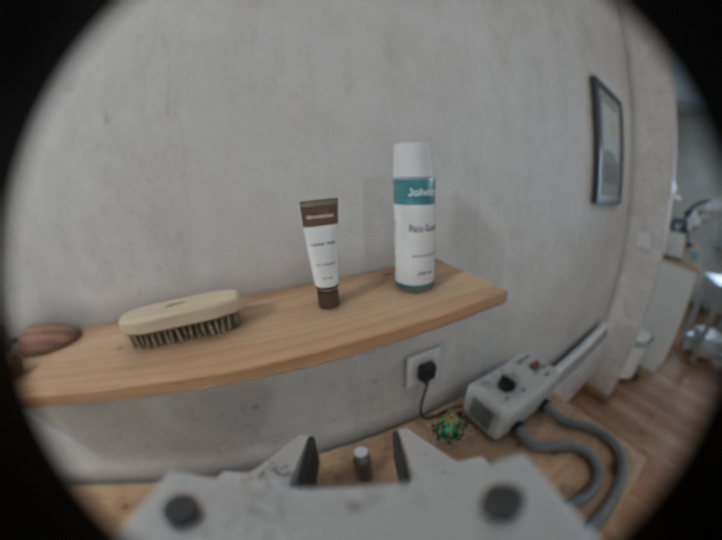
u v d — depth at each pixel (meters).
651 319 1.248
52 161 0.175
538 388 0.487
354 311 0.304
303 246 0.374
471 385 0.538
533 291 0.662
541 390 0.485
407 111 0.373
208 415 0.382
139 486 0.318
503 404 0.464
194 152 0.274
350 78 0.323
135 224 0.263
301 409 0.458
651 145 0.745
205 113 0.263
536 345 0.780
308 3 0.256
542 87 0.476
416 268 0.330
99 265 0.250
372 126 0.360
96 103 0.186
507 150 0.478
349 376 0.478
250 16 0.235
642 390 1.117
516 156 0.494
